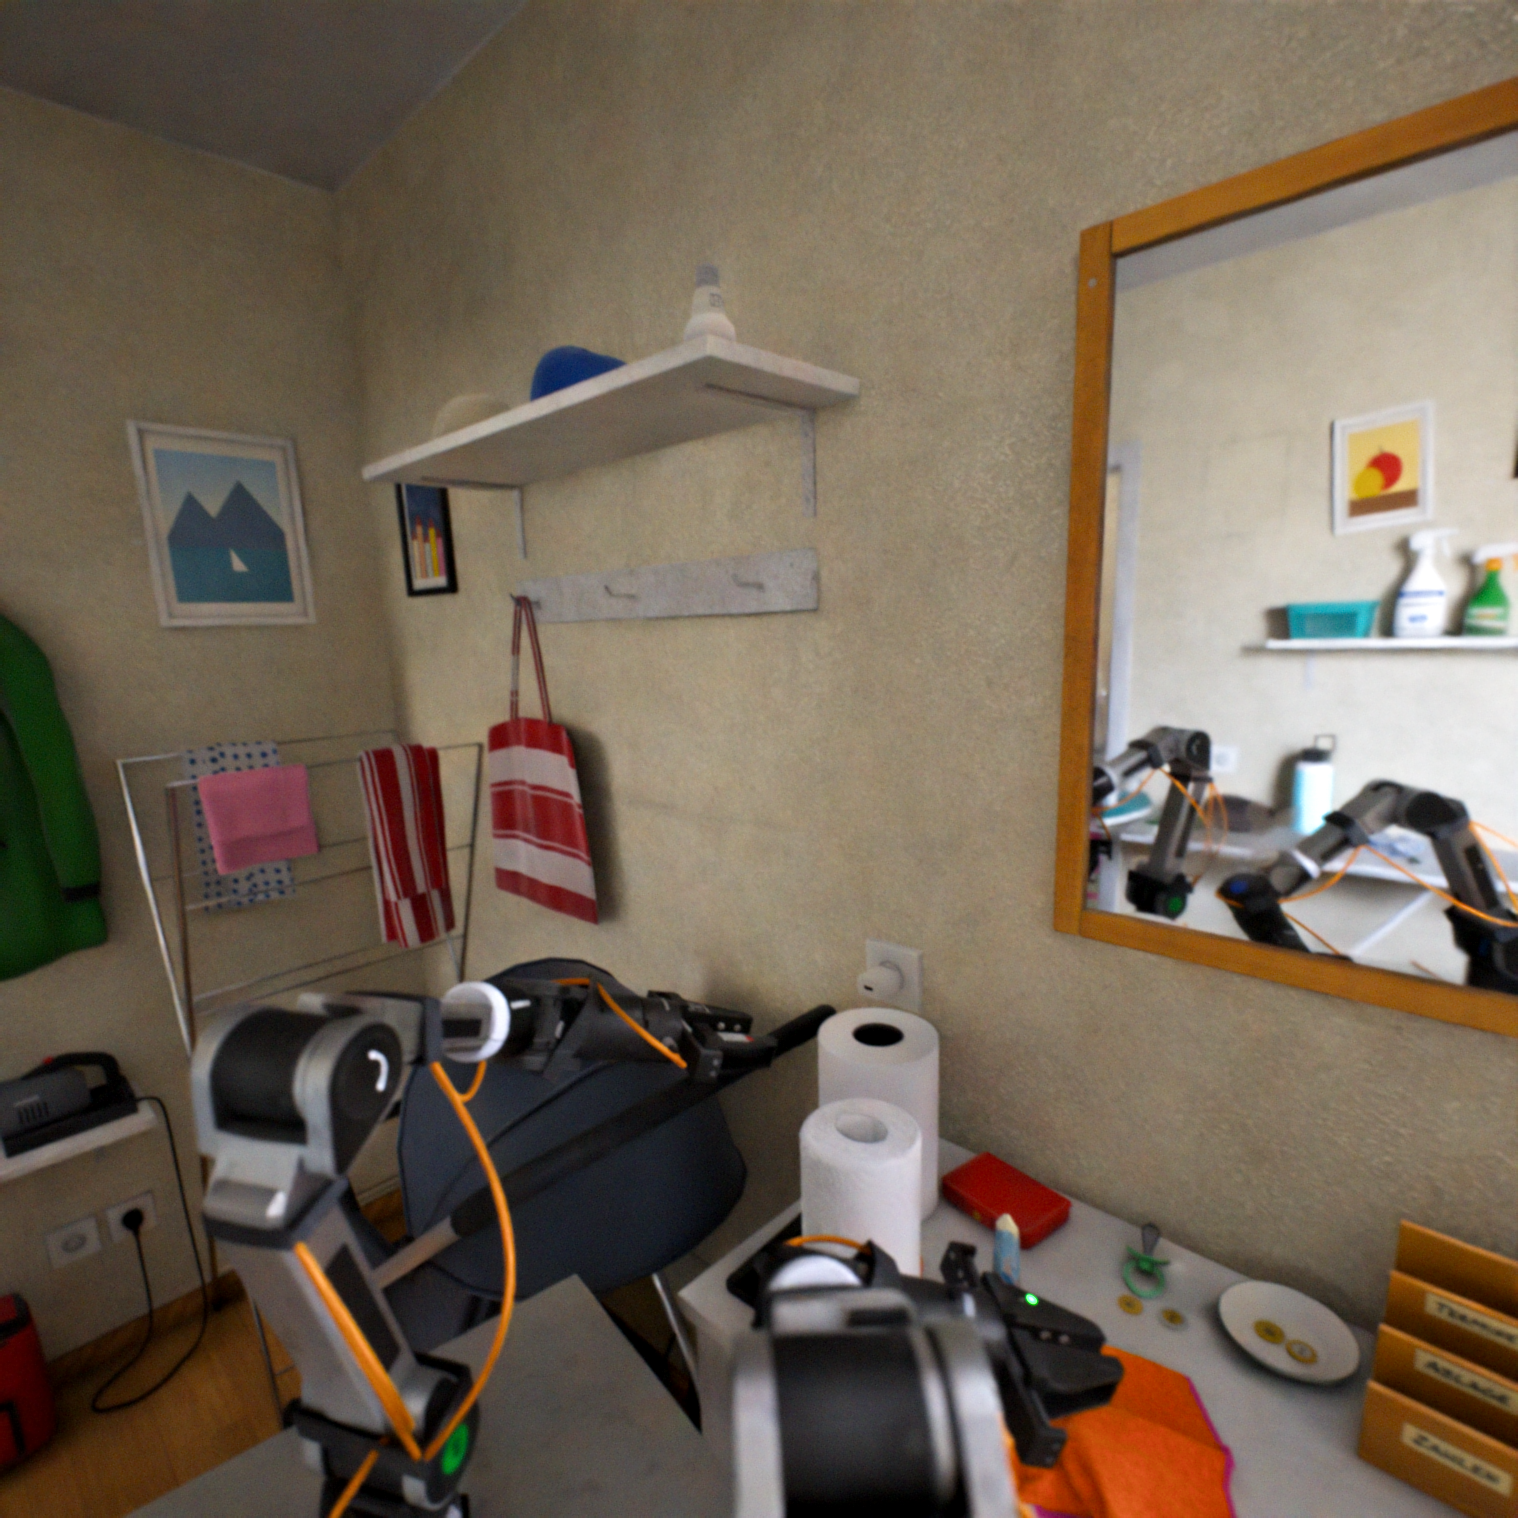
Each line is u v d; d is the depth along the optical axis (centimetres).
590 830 155.9
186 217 167.4
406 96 153.3
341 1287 46.9
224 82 147.7
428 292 164.9
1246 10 69.0
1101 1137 94.2
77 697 163.3
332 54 141.6
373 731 199.7
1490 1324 64.3
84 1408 167.3
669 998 80.8
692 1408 149.4
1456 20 60.8
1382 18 63.5
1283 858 76.0
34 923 155.9
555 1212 93.8
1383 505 67.1
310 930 199.5
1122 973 89.5
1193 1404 70.0
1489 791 65.4
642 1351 144.4
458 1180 97.0
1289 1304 78.3
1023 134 82.7
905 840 106.3
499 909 186.4
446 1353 75.6
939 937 105.1
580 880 149.8
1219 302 72.5
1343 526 69.1
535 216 137.8
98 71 143.7
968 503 93.0
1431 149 61.3
